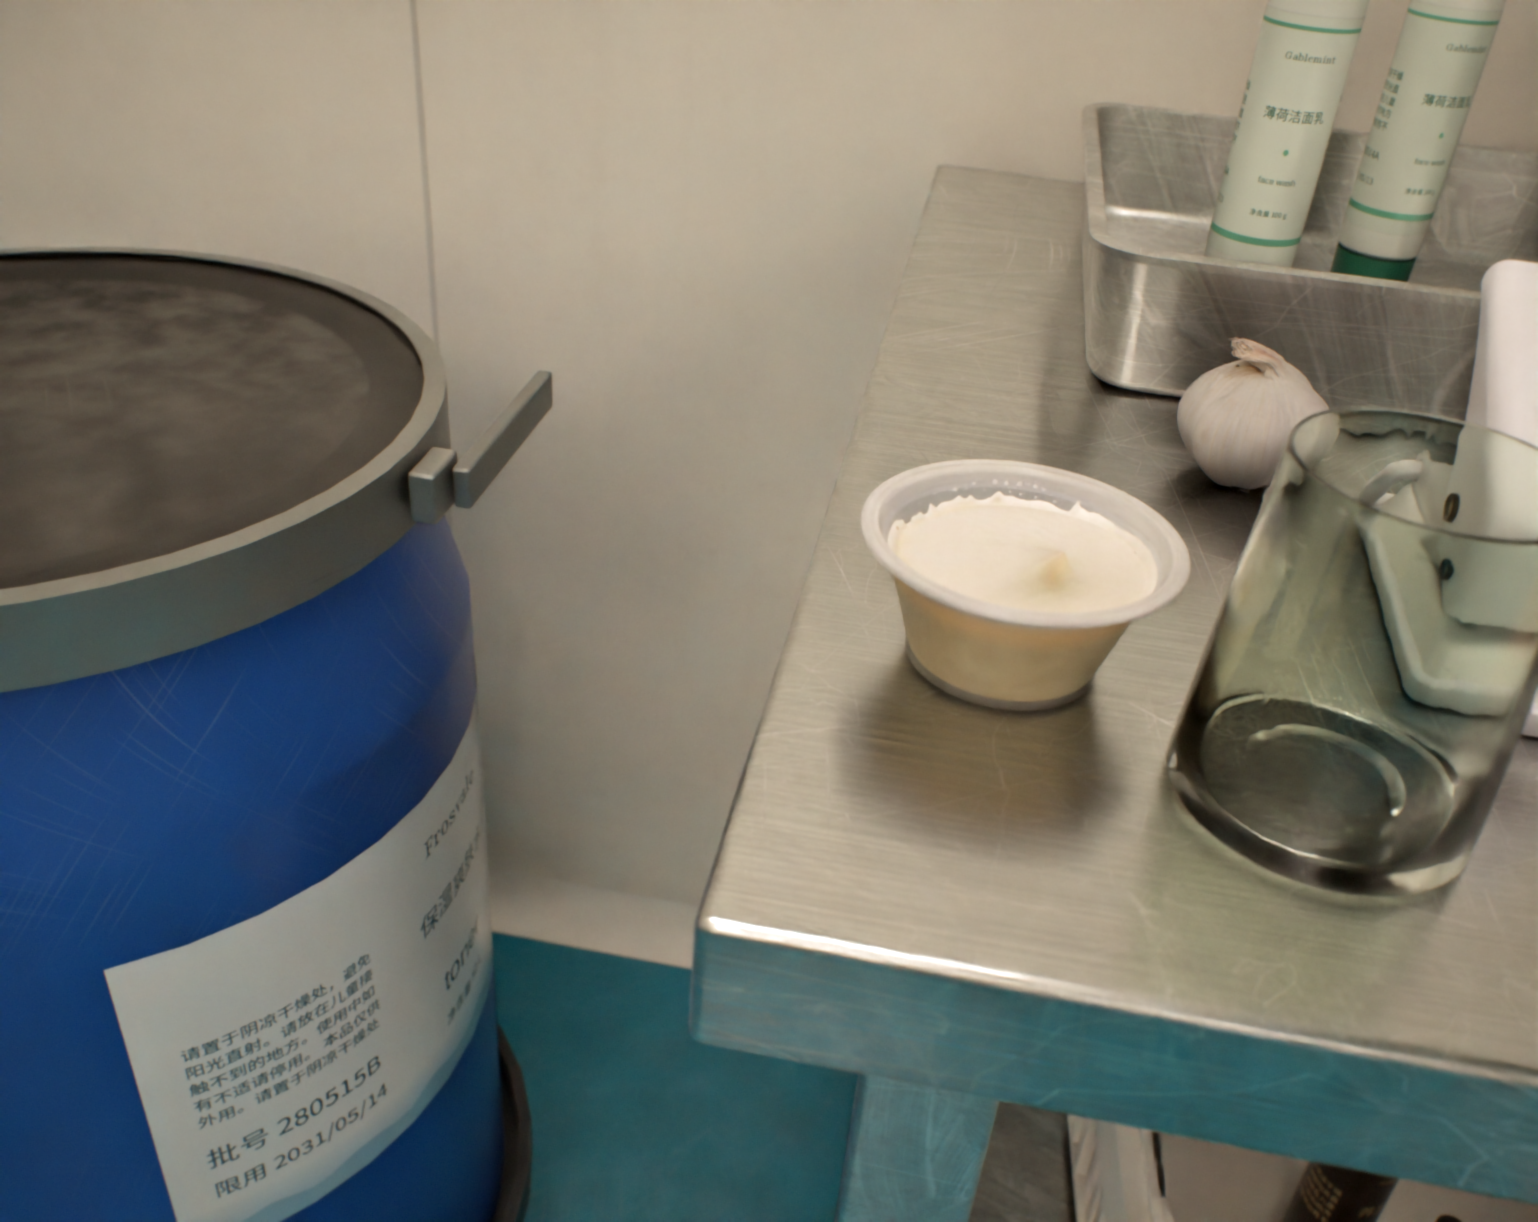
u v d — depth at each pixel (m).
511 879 1.284
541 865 1.269
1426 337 0.502
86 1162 0.601
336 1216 0.711
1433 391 0.514
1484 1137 0.276
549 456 1.030
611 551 1.067
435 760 0.654
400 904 0.656
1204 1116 0.287
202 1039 0.592
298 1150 0.665
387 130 0.915
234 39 0.900
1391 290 0.489
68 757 0.505
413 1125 0.738
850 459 0.471
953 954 0.280
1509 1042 0.272
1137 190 0.731
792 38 0.840
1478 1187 0.284
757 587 1.061
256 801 0.553
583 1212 1.038
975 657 0.342
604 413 1.002
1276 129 0.537
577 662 1.132
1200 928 0.292
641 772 1.185
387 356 0.663
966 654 0.343
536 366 0.991
